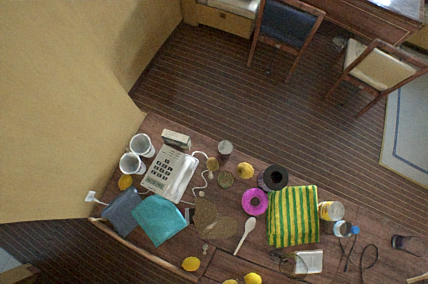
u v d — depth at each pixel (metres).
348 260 0.722
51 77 0.379
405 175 1.660
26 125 0.363
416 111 1.865
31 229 1.530
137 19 1.456
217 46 2.062
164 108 1.861
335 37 2.133
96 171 0.706
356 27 1.587
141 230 0.771
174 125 0.894
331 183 1.661
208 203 0.786
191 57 2.022
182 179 0.793
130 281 1.437
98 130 0.630
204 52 2.039
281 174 0.717
